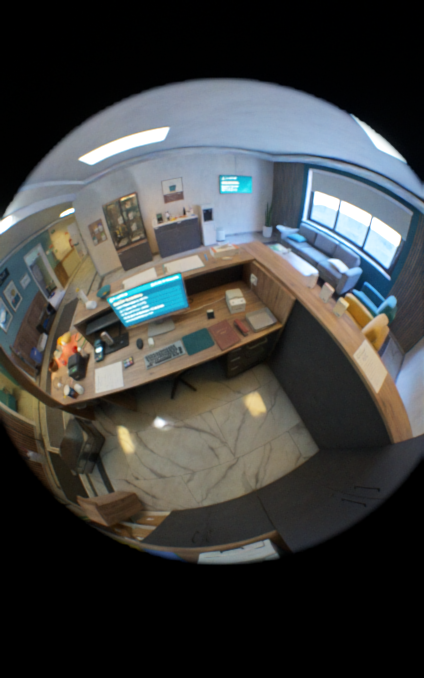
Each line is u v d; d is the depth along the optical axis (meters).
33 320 1.612
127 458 0.965
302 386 1.159
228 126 0.770
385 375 0.500
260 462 1.027
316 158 1.281
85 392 0.784
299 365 1.135
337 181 1.525
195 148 1.623
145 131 0.511
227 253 1.220
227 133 1.032
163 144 1.167
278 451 1.084
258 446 1.148
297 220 3.214
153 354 1.014
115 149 0.641
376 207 1.109
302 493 0.421
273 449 1.107
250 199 3.423
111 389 0.838
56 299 2.977
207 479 0.919
